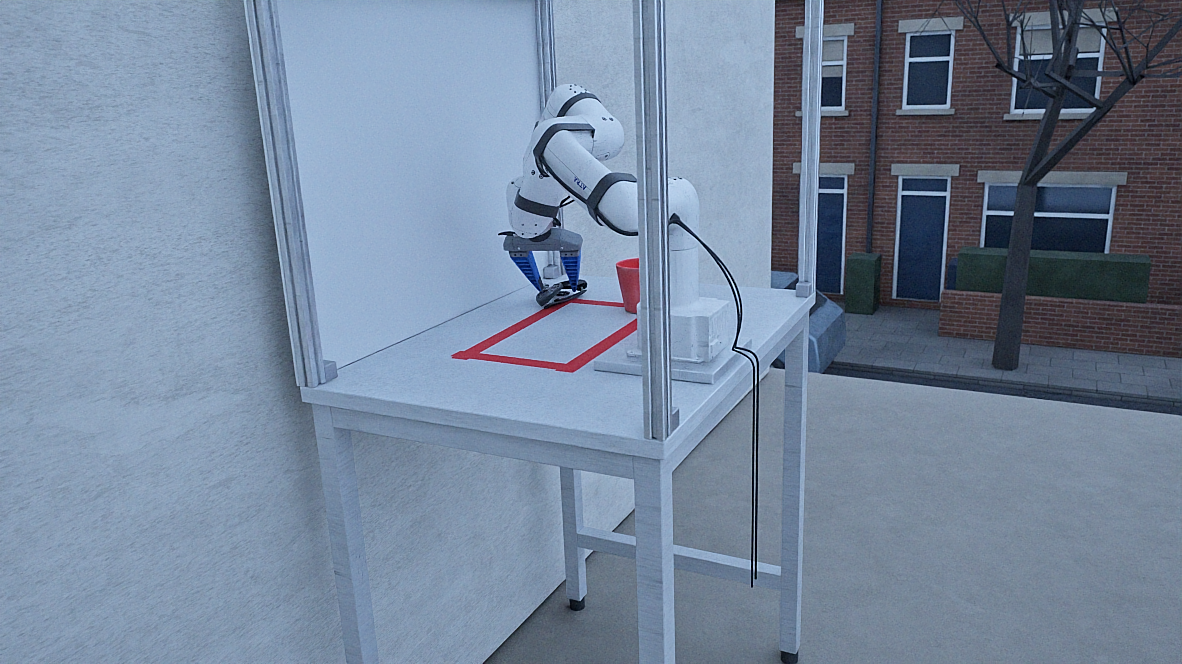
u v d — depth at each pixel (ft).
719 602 7.811
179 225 4.278
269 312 4.818
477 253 6.129
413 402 4.424
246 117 4.565
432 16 5.463
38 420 3.765
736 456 10.716
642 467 3.956
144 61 4.039
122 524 4.158
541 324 5.709
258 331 4.763
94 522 4.033
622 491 9.149
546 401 4.365
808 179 6.001
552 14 6.562
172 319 4.292
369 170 5.073
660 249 3.607
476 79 5.938
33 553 3.799
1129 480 9.721
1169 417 11.337
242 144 4.559
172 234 4.249
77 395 3.907
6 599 3.717
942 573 8.112
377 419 4.587
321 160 4.730
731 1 10.624
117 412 4.083
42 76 3.648
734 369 4.715
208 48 4.329
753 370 4.674
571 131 4.725
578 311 5.983
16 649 3.773
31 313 3.698
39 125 3.656
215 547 4.645
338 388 4.670
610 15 7.955
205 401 4.505
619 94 8.255
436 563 6.392
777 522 9.134
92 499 4.014
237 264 4.601
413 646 6.242
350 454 4.890
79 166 3.819
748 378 5.039
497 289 6.399
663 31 3.435
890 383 12.924
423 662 6.364
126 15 3.943
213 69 4.365
